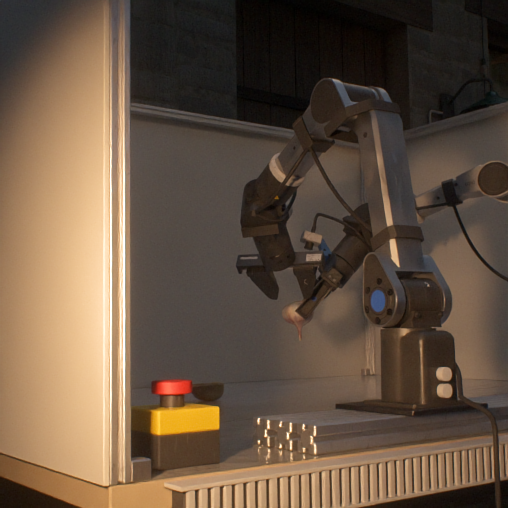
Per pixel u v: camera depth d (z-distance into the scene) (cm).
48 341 78.5
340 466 79.1
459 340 208.3
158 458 75.1
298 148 117.0
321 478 78.1
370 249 150.0
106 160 70.4
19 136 87.2
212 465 77.8
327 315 225.6
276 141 219.9
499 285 199.0
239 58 309.5
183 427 76.8
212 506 70.5
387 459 82.8
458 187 143.0
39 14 83.9
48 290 79.0
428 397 93.6
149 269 194.0
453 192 143.2
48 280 79.1
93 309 70.7
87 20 74.1
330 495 78.6
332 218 151.6
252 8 315.5
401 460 84.1
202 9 284.8
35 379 80.8
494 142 201.9
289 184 121.4
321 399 150.7
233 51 291.5
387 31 357.7
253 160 214.8
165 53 273.8
